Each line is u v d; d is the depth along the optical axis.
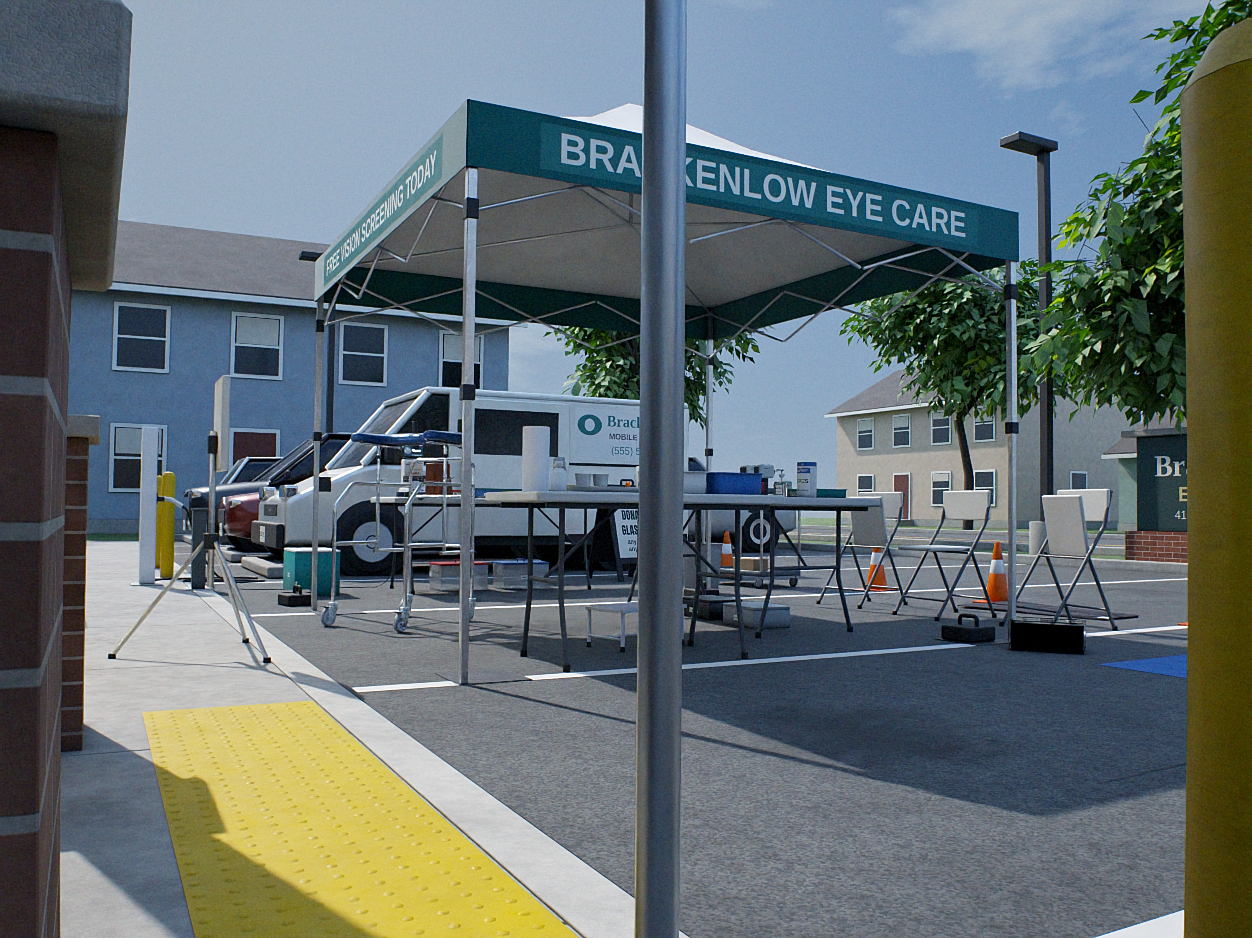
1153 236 11.509
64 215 0.604
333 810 2.240
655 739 1.078
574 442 10.862
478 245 6.231
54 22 0.451
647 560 1.089
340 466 10.870
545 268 7.064
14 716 0.464
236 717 3.202
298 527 9.521
